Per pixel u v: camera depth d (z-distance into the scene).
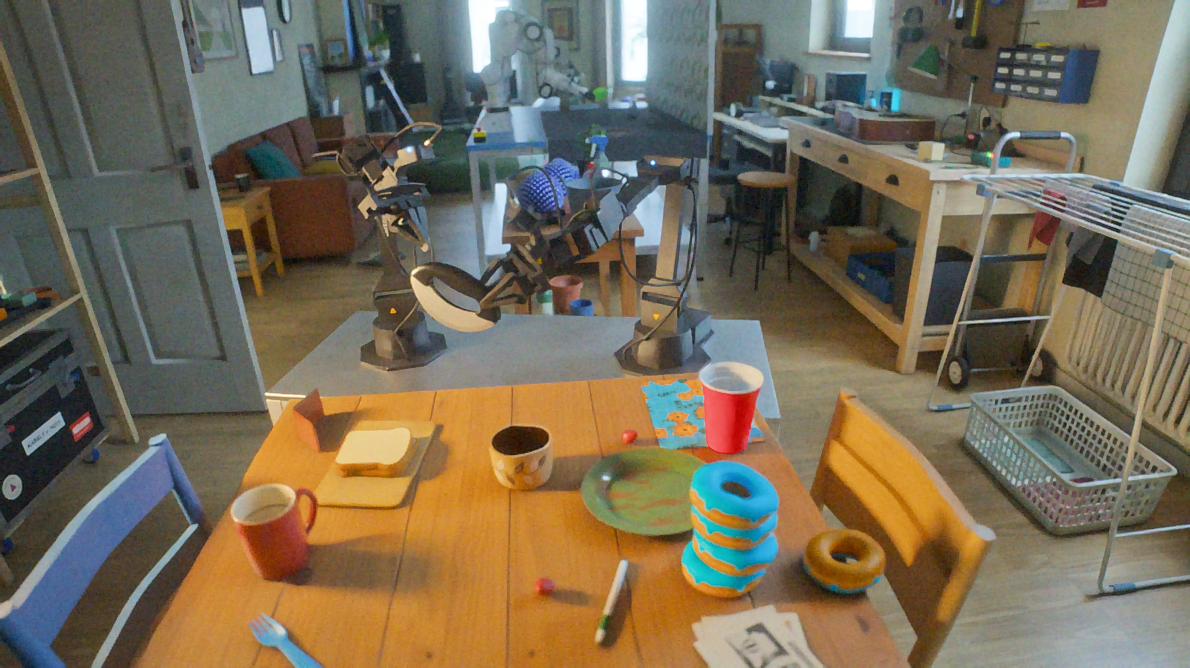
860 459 0.987
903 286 2.860
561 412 1.175
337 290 3.977
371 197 1.070
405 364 1.521
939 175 2.421
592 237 1.155
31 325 1.951
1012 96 2.804
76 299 2.173
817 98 4.897
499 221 4.370
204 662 0.694
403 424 1.136
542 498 0.960
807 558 0.792
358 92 6.915
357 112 7.001
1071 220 1.645
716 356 1.532
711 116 3.519
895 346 3.063
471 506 0.946
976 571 0.726
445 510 0.939
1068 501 1.796
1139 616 1.570
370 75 7.265
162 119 2.185
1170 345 1.991
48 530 2.002
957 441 2.338
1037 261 2.645
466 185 6.238
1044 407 2.300
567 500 0.954
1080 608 1.608
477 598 0.786
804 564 0.798
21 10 2.005
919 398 2.626
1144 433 2.225
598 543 0.871
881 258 3.473
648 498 0.938
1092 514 1.827
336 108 6.563
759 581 0.796
